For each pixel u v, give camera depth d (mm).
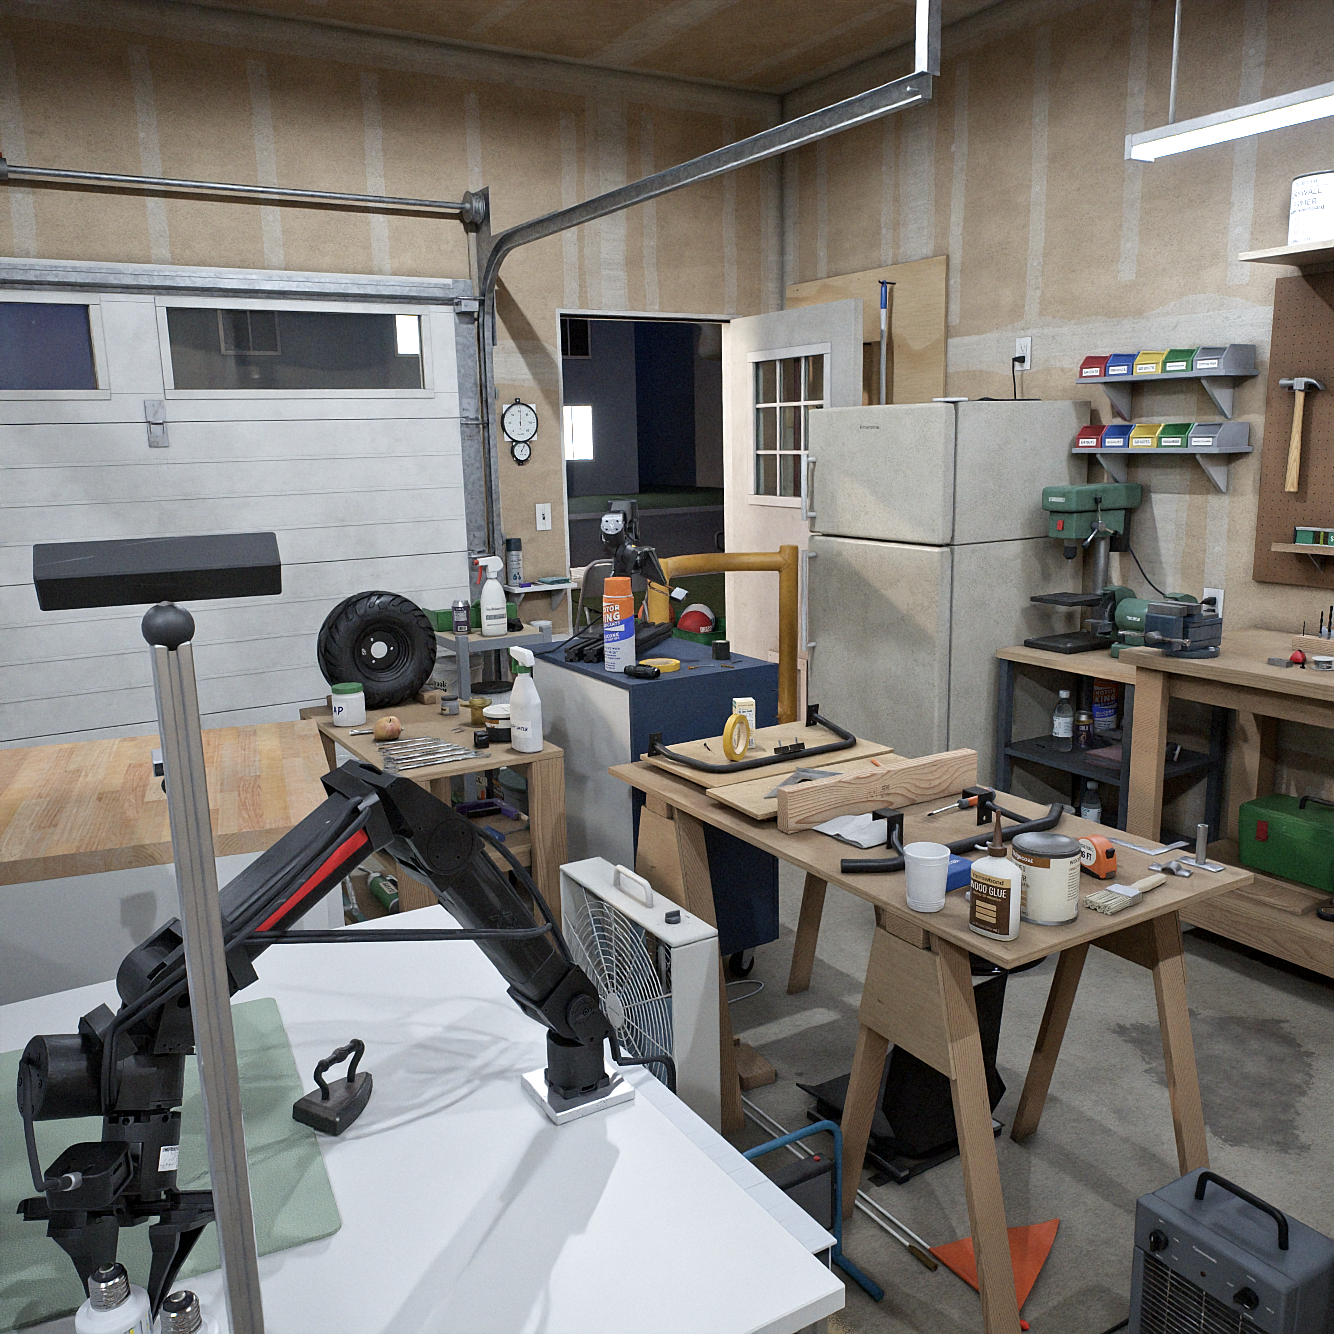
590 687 3190
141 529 4195
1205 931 3601
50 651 4109
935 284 4645
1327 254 3206
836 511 4221
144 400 4133
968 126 4424
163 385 4157
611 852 3206
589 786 3273
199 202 4167
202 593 653
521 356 4888
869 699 4195
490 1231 1049
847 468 4140
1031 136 4183
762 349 5182
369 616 3437
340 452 4516
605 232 4993
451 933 1017
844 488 4167
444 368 4675
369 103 4411
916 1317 2067
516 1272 997
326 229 4405
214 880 682
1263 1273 1693
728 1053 2636
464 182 4646
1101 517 3867
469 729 3241
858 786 2414
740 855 3232
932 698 3915
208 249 4207
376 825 1018
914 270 4733
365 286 4410
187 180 4057
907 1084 2395
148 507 4196
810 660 4463
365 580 4648
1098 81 3922
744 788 2545
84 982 1846
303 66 4271
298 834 1005
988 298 4445
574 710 3295
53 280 3884
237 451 4321
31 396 3948
